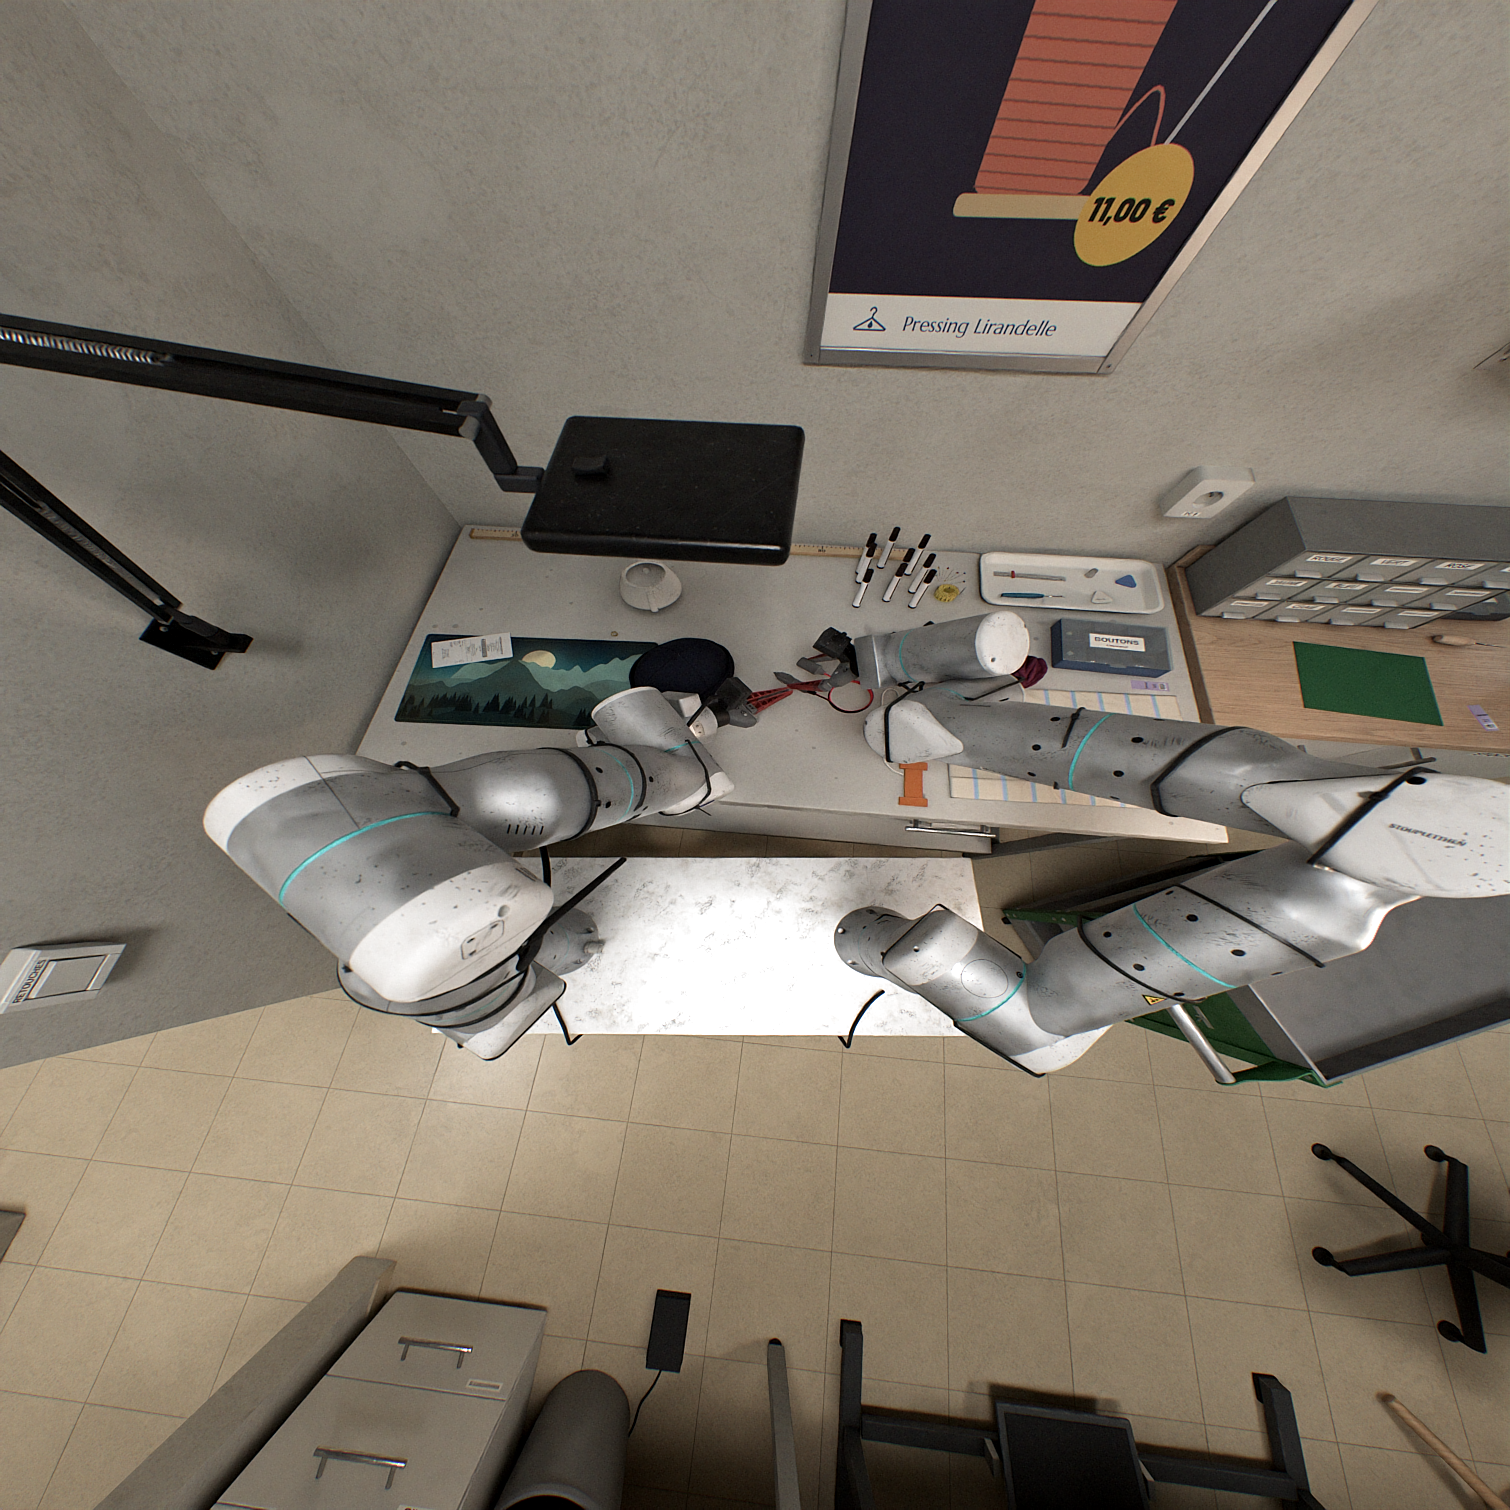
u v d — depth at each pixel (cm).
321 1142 143.4
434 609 106.5
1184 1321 126.2
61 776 56.2
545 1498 111.0
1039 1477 108.9
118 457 57.2
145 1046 153.5
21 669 52.0
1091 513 98.3
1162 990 43.5
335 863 24.4
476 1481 93.0
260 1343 127.2
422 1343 111.8
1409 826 30.1
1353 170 52.0
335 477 84.5
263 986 84.3
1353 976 92.1
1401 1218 133.3
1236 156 51.3
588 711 96.2
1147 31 44.6
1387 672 97.0
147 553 61.0
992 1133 141.9
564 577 109.3
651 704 61.9
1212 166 52.1
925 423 83.2
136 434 58.5
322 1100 147.4
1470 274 59.1
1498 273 58.8
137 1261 133.8
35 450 50.9
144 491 59.9
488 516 114.3
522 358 78.5
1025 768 49.2
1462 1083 144.8
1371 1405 120.0
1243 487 85.6
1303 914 37.4
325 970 96.9
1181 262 59.5
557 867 98.9
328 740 90.4
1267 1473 112.6
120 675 60.1
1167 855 171.3
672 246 63.1
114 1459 119.7
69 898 58.3
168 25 49.5
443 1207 137.3
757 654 100.8
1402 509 85.9
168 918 68.8
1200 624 102.0
